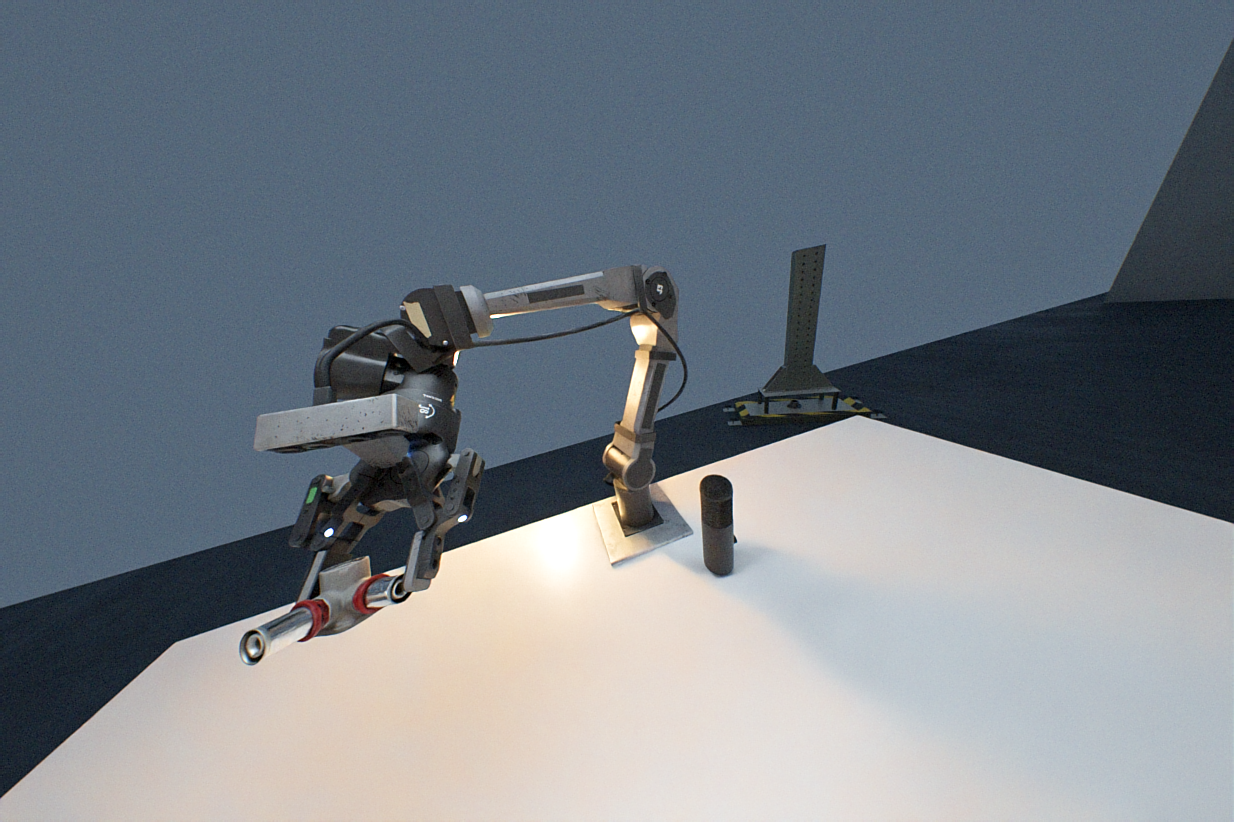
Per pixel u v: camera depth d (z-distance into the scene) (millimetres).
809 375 2109
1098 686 239
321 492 219
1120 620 275
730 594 363
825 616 321
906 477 498
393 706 313
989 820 192
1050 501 407
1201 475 1152
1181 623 266
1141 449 1330
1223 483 1104
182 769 294
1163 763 201
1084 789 197
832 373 2990
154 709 354
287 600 1377
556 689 302
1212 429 1368
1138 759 204
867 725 241
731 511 346
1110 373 2014
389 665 354
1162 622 268
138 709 357
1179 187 3101
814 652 293
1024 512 398
